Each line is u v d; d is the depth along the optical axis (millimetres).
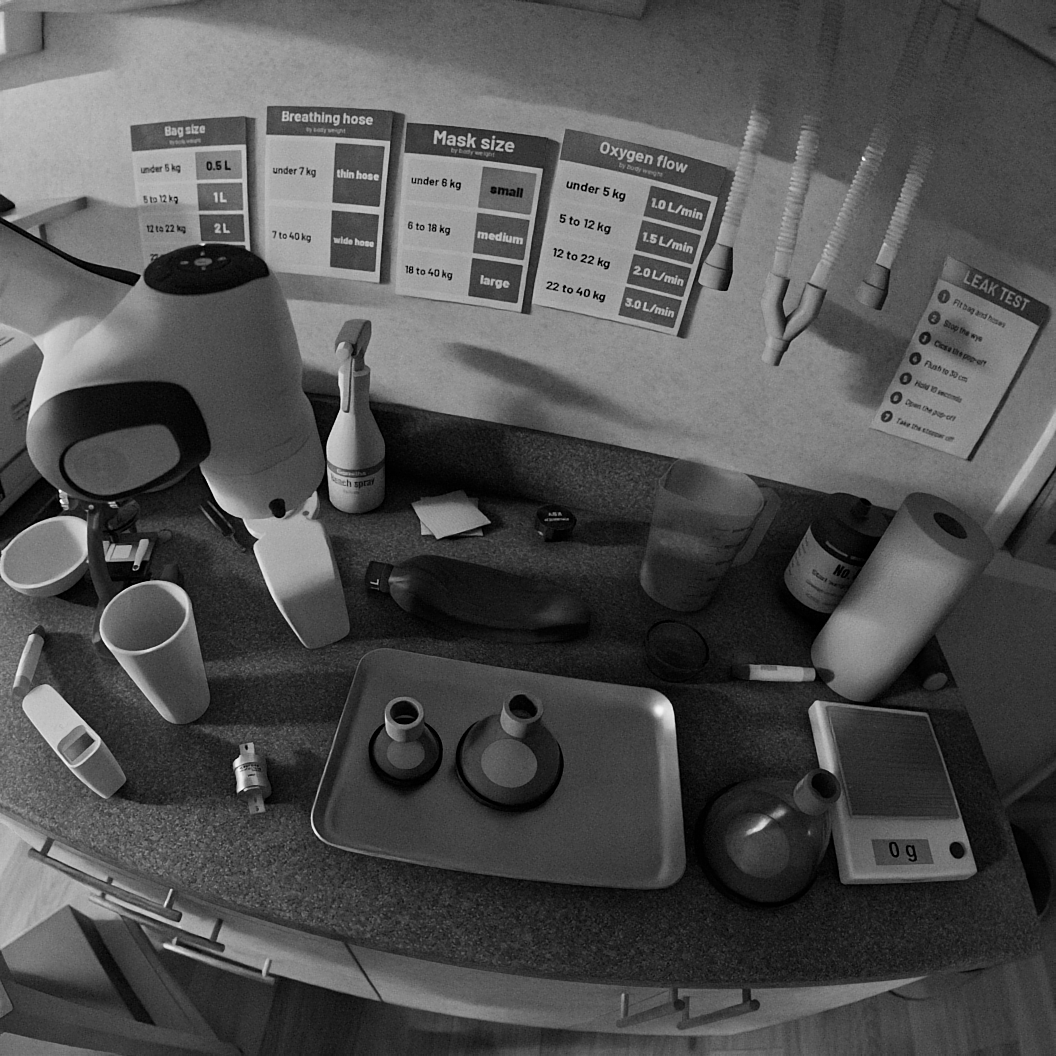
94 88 478
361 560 667
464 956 376
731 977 382
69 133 512
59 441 257
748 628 683
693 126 502
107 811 391
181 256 273
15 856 977
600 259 603
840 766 515
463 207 577
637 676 605
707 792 511
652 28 442
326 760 477
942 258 542
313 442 387
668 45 451
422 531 718
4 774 382
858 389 665
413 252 614
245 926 564
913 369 630
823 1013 1041
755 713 589
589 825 470
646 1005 622
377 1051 902
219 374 292
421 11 445
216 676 516
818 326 623
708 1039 995
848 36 414
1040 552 735
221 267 274
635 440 751
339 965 642
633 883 433
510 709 459
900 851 450
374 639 586
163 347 269
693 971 384
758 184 531
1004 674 978
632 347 671
